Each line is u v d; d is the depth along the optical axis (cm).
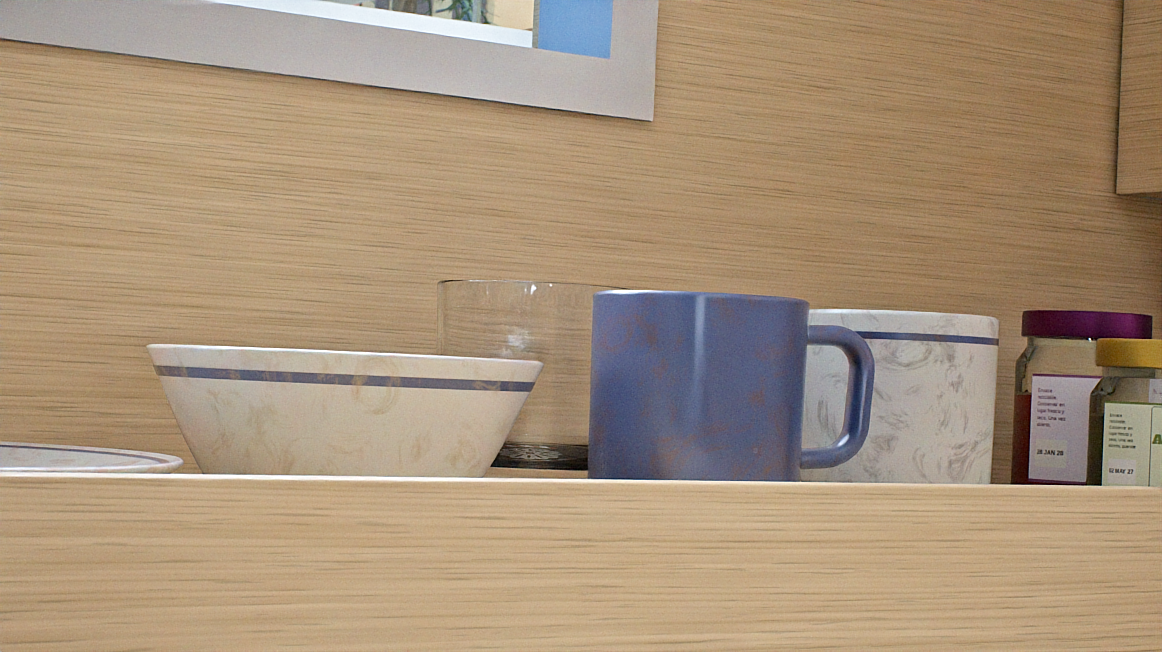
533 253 98.3
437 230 95.5
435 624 61.0
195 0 88.5
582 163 99.8
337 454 71.7
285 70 90.8
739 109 104.9
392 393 71.1
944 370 88.2
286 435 71.6
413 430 72.0
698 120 103.5
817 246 107.8
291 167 91.5
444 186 95.7
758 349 78.8
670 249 102.7
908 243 111.2
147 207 87.9
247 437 72.2
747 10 105.2
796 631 68.3
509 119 97.6
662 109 102.4
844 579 69.4
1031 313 108.9
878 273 110.0
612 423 79.8
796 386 80.4
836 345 83.3
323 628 59.0
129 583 55.8
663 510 65.4
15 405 84.9
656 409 78.6
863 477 88.4
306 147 91.9
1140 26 118.4
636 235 101.6
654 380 78.6
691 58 103.3
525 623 62.6
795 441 80.5
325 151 92.4
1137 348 98.8
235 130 90.1
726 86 104.5
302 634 58.6
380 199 93.9
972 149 113.6
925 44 111.7
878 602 70.3
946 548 71.9
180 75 88.7
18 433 84.9
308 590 58.7
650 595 65.1
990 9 114.3
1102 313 106.7
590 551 63.9
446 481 61.2
